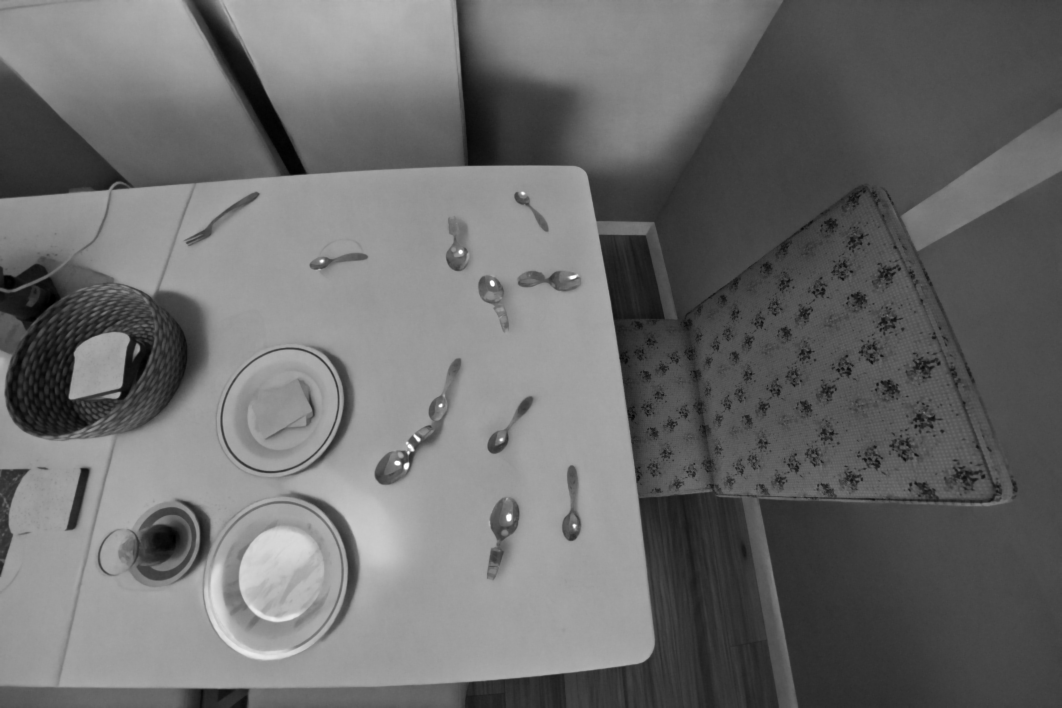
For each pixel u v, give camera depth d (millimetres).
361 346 590
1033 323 503
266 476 493
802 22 713
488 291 632
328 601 447
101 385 496
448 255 646
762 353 699
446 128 906
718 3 766
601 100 1006
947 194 511
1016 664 514
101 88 713
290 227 662
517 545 502
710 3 766
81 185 1097
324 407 543
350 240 657
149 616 438
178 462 510
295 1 635
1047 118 379
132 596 445
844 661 834
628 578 493
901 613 704
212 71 727
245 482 507
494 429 556
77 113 748
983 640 560
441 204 694
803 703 954
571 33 828
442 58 754
